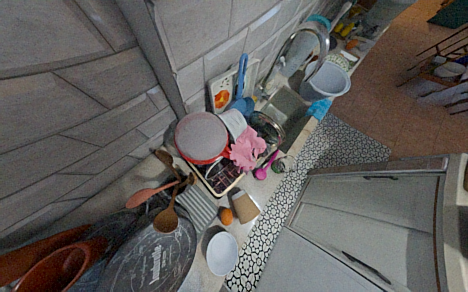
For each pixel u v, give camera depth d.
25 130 0.254
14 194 0.329
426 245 0.732
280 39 0.644
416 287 0.689
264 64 0.703
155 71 0.327
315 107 0.857
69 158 0.333
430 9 3.626
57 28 0.207
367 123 2.211
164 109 0.459
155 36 0.215
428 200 0.807
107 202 0.492
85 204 0.483
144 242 0.332
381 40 3.101
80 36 0.221
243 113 0.635
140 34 0.244
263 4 0.361
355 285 0.768
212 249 0.476
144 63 0.303
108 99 0.298
